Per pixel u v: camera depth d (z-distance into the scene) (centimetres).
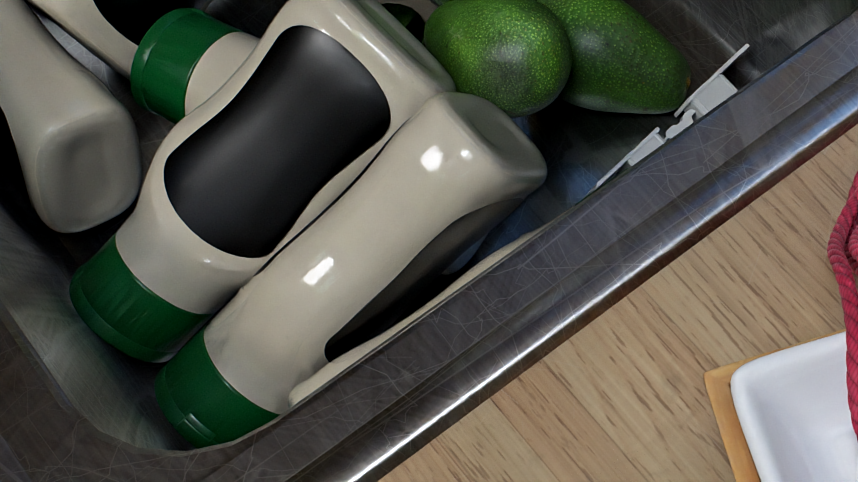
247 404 59.0
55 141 62.4
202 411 58.9
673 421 46.7
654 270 49.2
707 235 50.0
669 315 48.5
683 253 49.6
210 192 60.2
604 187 50.8
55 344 51.5
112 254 61.3
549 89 64.5
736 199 50.3
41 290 57.3
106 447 45.6
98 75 72.9
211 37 67.7
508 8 64.2
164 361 63.6
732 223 50.3
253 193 60.2
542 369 47.4
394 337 47.7
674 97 70.6
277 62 59.5
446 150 55.3
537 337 47.6
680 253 49.6
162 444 56.9
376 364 47.1
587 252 49.3
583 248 49.4
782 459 41.4
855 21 54.3
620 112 71.4
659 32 71.1
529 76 63.5
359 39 58.9
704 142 51.5
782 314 48.6
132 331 61.4
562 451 46.1
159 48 67.3
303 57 59.2
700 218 49.9
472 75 63.9
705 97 70.5
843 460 43.5
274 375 58.5
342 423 46.1
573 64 68.4
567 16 68.4
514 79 63.5
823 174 51.3
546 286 48.6
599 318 48.4
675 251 49.4
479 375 46.9
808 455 43.7
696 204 50.1
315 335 57.2
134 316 61.2
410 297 60.1
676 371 47.5
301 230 58.1
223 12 75.0
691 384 47.3
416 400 46.4
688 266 49.4
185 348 60.3
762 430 41.4
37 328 50.6
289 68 59.3
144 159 70.6
